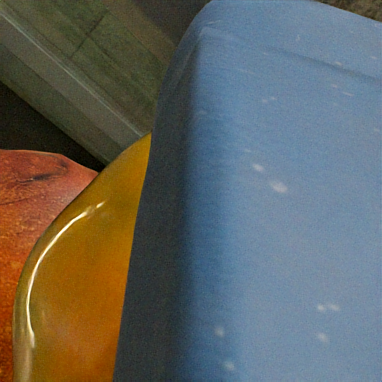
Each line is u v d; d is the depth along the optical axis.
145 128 1.359
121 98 1.315
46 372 0.073
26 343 0.076
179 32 0.246
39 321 0.074
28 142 0.702
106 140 0.508
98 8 1.245
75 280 0.072
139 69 1.319
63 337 0.071
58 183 0.189
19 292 0.079
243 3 0.052
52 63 0.461
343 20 0.056
